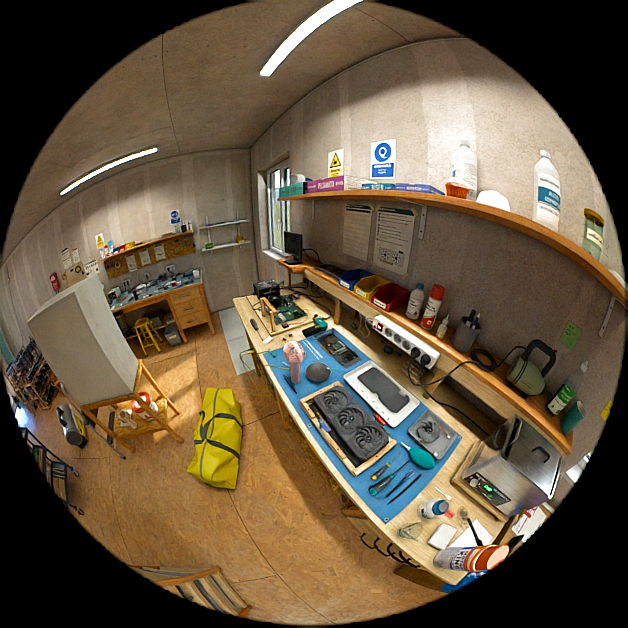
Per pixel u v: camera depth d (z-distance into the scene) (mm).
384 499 333
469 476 262
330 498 857
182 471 877
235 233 2551
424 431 506
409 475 386
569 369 167
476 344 533
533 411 232
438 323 659
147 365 1779
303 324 1088
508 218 224
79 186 660
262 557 414
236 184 2195
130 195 1403
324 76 548
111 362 617
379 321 723
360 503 335
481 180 351
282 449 1197
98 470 450
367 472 421
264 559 401
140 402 780
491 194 275
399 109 437
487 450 275
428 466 371
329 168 955
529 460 129
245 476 969
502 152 226
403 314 719
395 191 466
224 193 2174
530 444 163
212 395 1238
